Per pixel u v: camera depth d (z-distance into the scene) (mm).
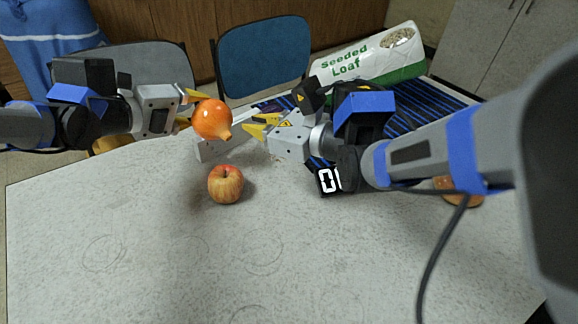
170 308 472
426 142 209
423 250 548
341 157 376
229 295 488
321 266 525
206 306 475
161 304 477
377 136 387
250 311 470
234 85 1170
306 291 493
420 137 216
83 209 608
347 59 763
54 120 350
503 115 144
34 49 1267
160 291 491
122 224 583
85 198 628
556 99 101
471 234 573
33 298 482
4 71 1607
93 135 404
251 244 554
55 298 482
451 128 181
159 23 1886
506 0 1795
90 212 603
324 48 2895
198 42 2096
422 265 527
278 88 2372
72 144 369
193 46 2094
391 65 732
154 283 501
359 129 388
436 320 463
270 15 2277
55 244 551
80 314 465
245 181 666
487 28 1933
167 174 680
